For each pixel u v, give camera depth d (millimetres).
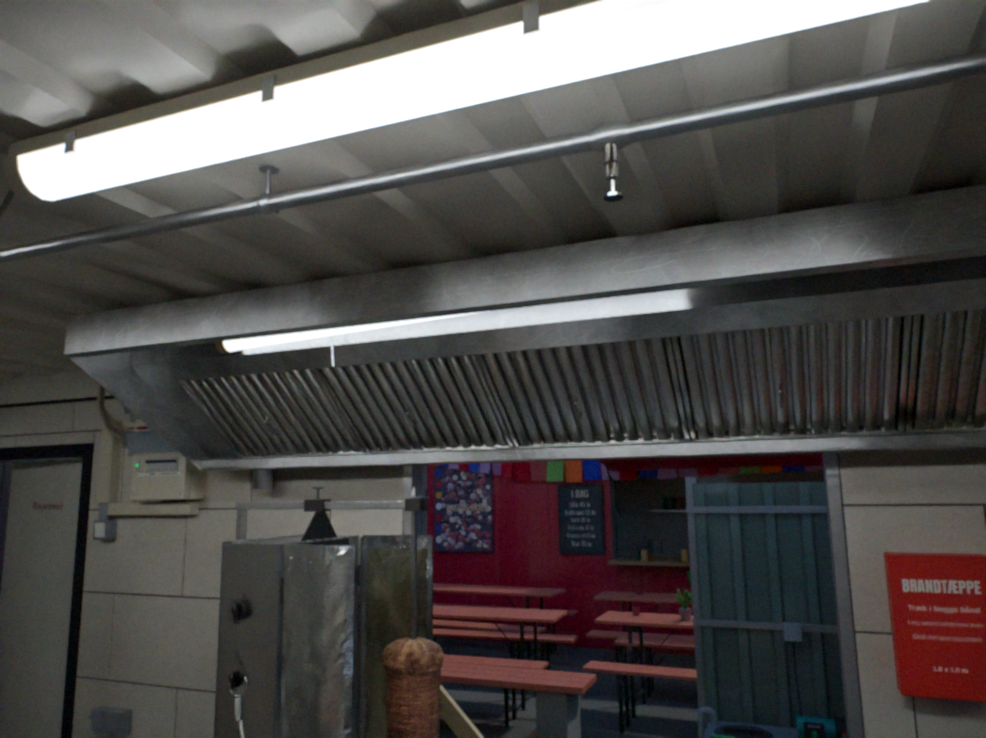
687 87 950
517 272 1514
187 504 2535
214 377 2134
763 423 1776
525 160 991
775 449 1762
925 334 1503
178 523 2593
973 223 1213
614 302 1648
